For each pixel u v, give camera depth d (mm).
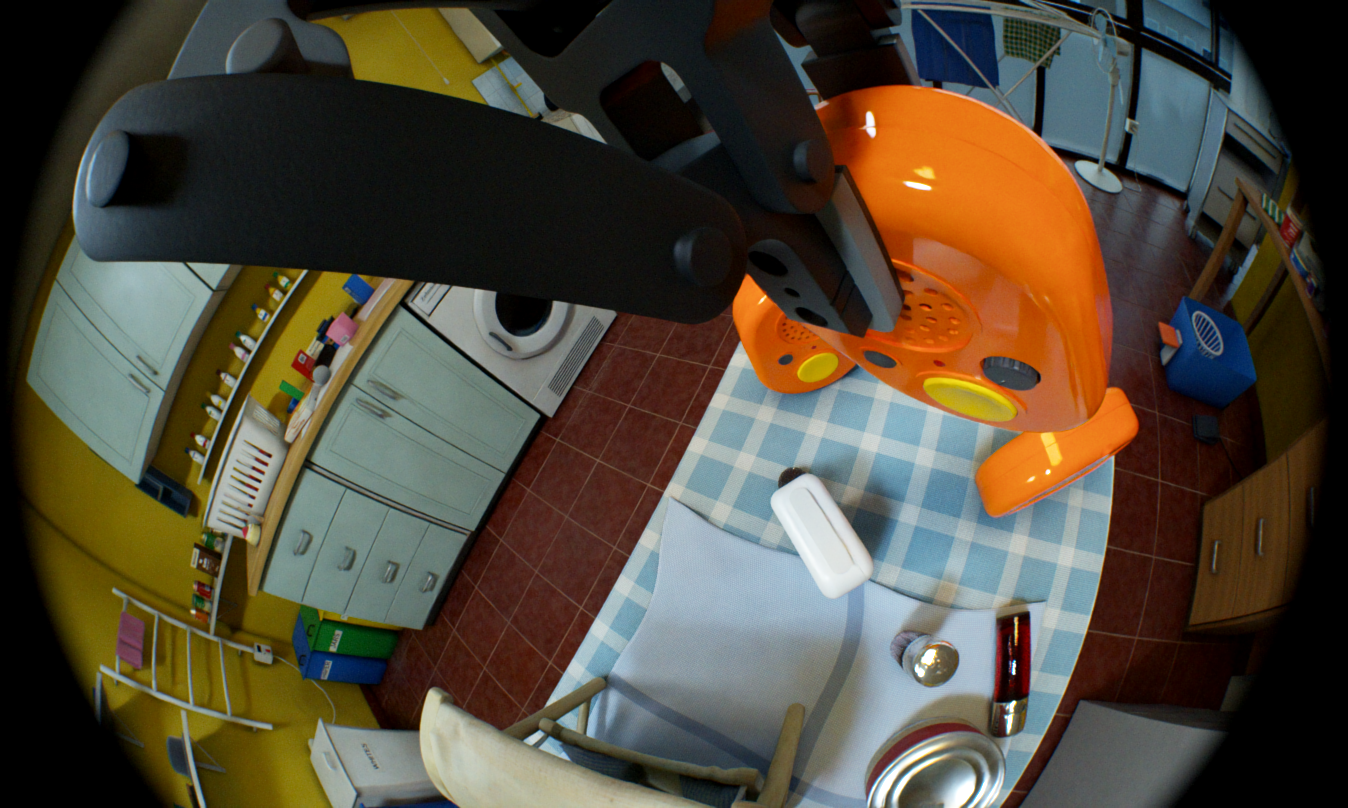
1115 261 846
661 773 161
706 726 197
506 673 1097
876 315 64
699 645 235
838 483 260
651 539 297
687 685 220
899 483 240
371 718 1021
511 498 1545
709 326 1600
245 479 710
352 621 1142
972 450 224
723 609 244
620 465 1414
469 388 1312
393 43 1000
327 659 998
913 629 182
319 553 871
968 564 187
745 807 67
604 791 81
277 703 634
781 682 199
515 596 1274
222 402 818
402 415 1194
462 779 92
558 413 1696
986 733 112
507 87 1562
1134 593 394
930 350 84
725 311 1609
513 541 1419
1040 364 56
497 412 1434
